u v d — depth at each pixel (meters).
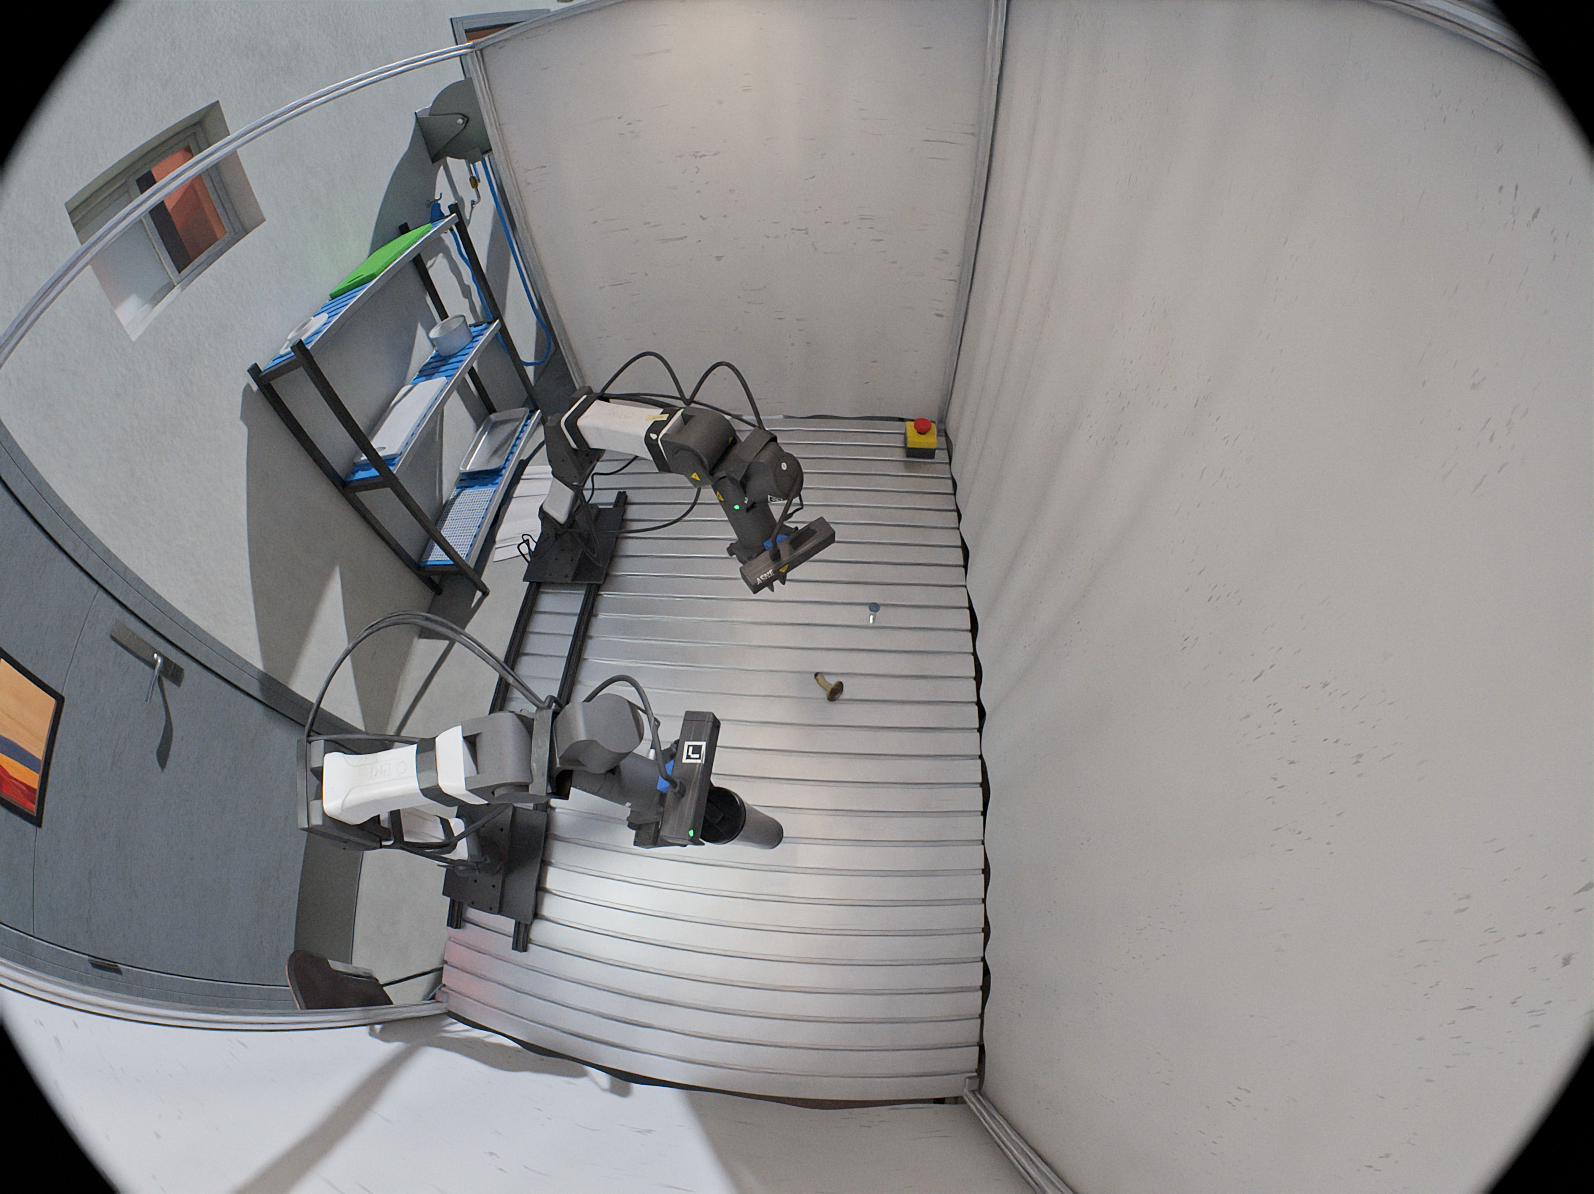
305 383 1.105
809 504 1.135
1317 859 0.161
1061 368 0.549
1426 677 0.115
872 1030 0.615
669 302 1.011
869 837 0.778
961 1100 0.834
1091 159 0.368
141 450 0.529
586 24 0.484
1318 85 0.087
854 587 1.017
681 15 0.493
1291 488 0.213
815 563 1.049
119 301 0.357
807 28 0.520
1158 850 0.322
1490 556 0.078
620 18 0.484
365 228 1.168
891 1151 0.401
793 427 1.261
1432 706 0.109
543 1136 0.335
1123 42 0.237
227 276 0.668
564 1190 0.243
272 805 0.970
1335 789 0.163
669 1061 0.589
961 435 1.065
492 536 2.056
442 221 1.313
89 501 0.377
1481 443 0.075
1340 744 0.167
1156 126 0.253
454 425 1.977
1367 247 0.113
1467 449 0.084
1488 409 0.068
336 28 0.529
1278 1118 0.099
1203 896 0.251
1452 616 0.100
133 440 0.496
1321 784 0.175
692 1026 0.623
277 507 1.066
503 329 1.826
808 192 0.796
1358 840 0.136
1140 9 0.191
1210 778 0.276
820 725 0.886
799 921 0.713
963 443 1.066
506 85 0.557
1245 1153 0.102
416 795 0.382
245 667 0.938
